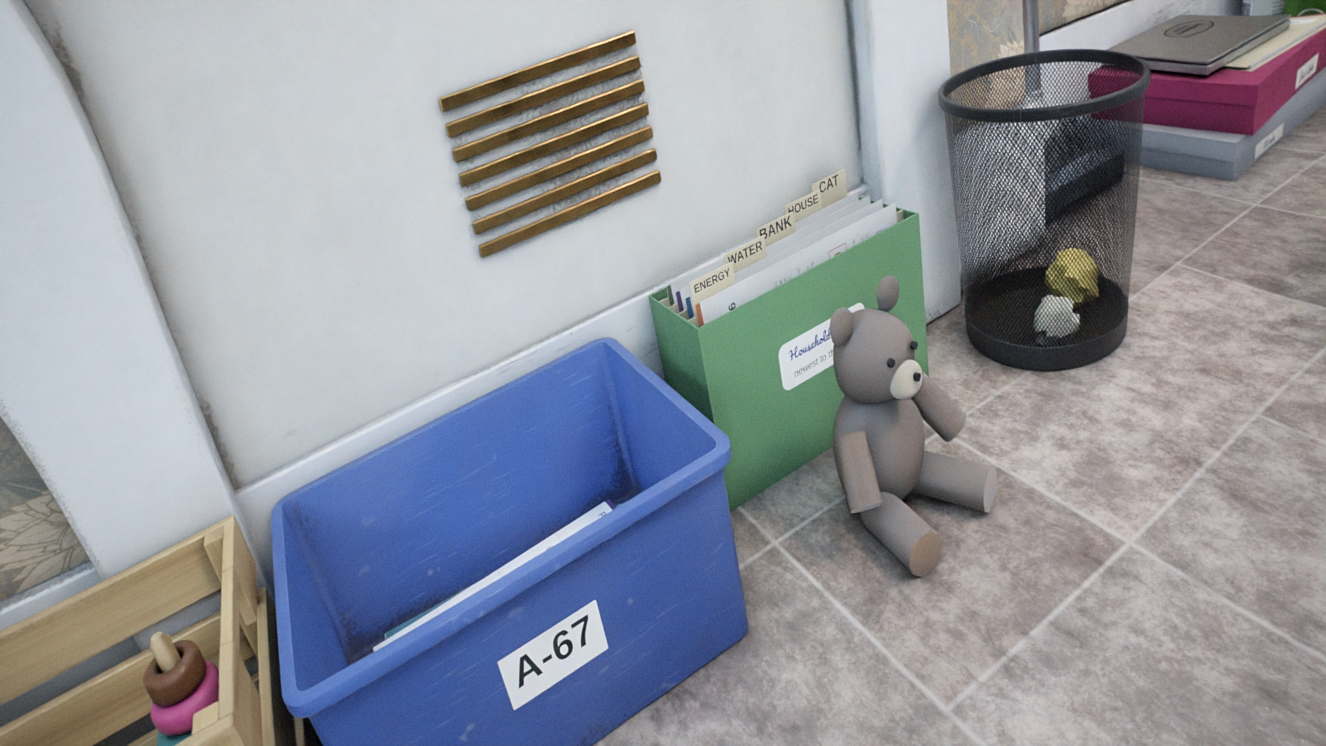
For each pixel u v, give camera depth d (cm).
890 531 78.2
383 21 74.2
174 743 64.1
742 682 71.6
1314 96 146.1
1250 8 181.6
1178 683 60.3
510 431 88.2
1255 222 118.2
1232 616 63.8
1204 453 80.7
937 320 116.7
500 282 86.2
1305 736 54.7
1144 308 106.3
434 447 84.3
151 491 69.8
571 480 93.6
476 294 85.2
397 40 75.3
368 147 76.3
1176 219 125.2
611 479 96.4
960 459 83.2
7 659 66.0
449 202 81.5
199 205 69.8
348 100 74.4
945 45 104.9
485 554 90.3
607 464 95.6
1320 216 115.0
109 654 73.5
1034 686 64.1
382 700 58.1
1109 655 64.4
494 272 85.6
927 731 63.3
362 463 80.9
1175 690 59.9
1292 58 135.6
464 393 86.2
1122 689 61.5
